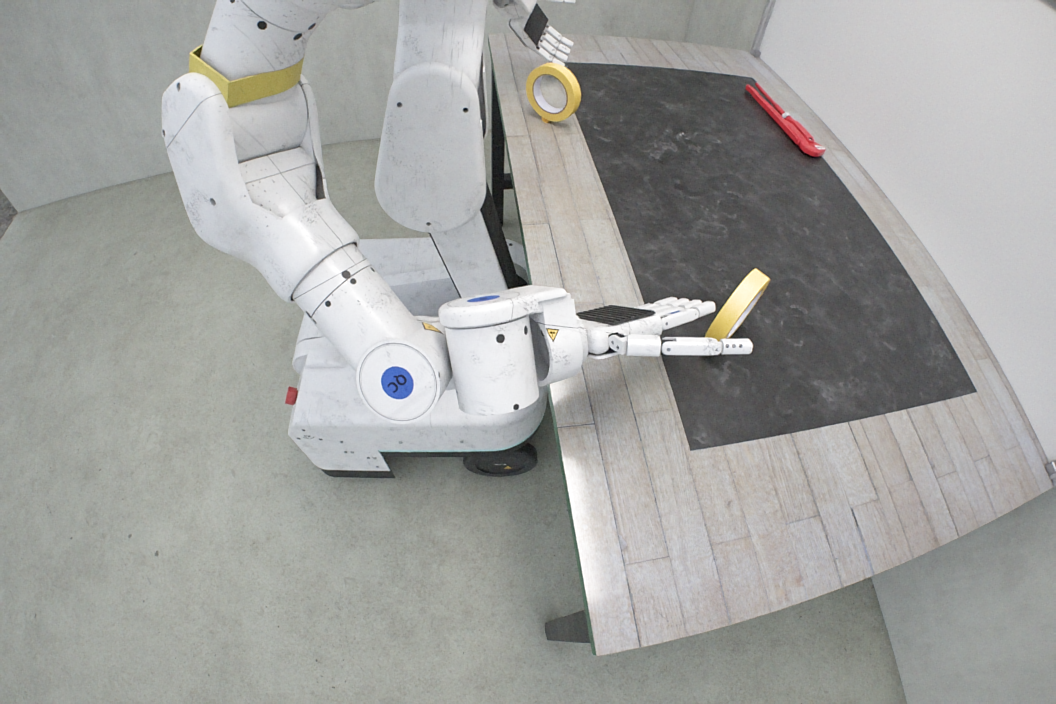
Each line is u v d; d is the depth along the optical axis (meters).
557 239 0.718
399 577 1.066
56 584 0.897
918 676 0.880
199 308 1.456
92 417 1.191
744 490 0.517
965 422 0.584
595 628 0.429
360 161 1.937
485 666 0.968
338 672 0.925
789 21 1.087
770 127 0.993
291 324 1.446
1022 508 0.664
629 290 0.672
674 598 0.448
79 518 1.014
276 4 0.268
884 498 0.515
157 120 1.658
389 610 1.020
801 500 0.512
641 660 0.992
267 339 1.408
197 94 0.290
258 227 0.355
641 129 0.920
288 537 1.088
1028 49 0.482
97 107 1.498
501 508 1.183
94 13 1.185
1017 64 0.512
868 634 1.015
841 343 0.647
